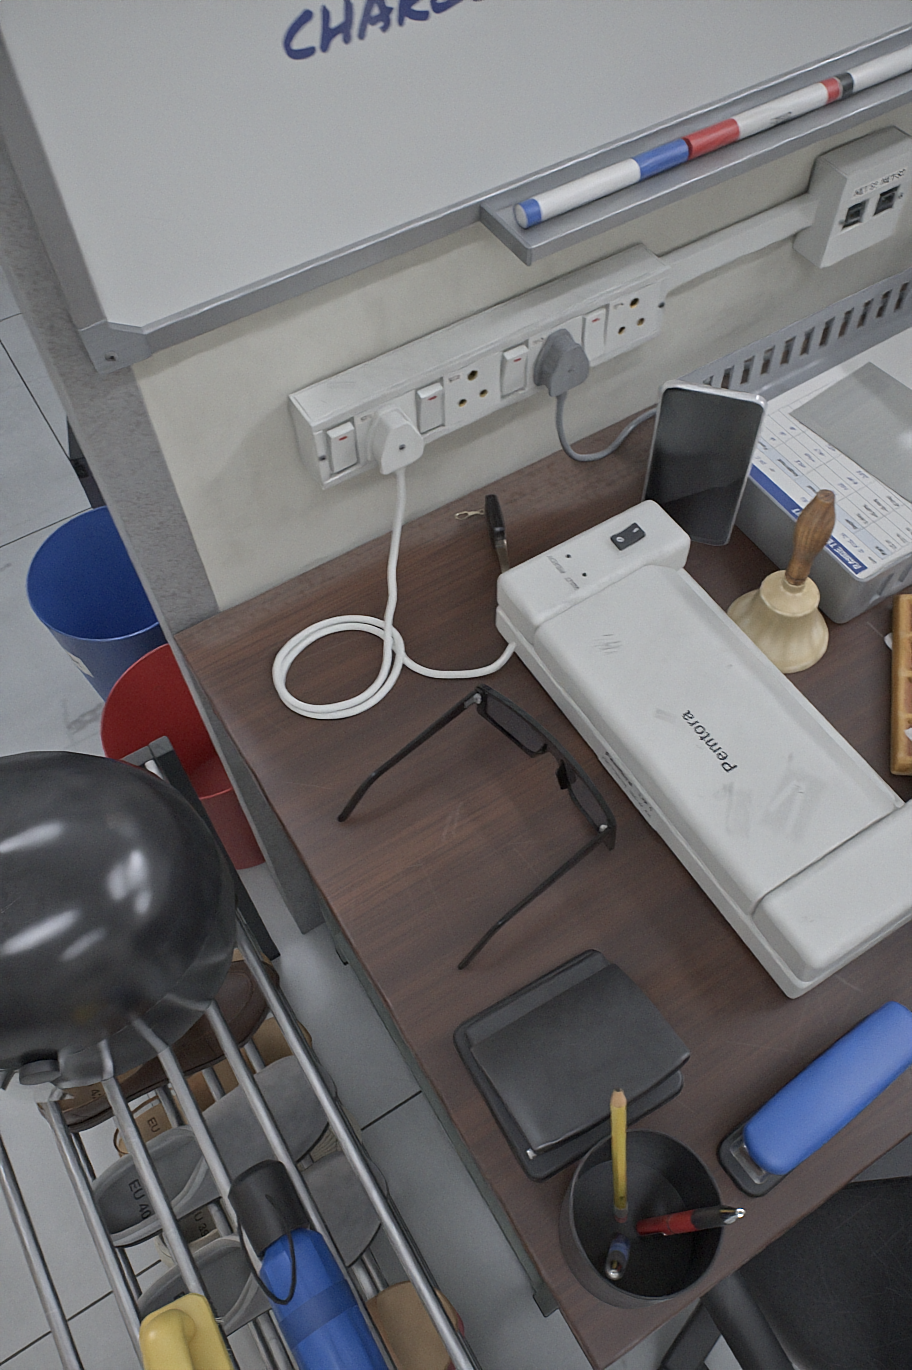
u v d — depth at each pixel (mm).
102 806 744
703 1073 682
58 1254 1304
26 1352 1250
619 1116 529
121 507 757
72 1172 799
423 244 711
